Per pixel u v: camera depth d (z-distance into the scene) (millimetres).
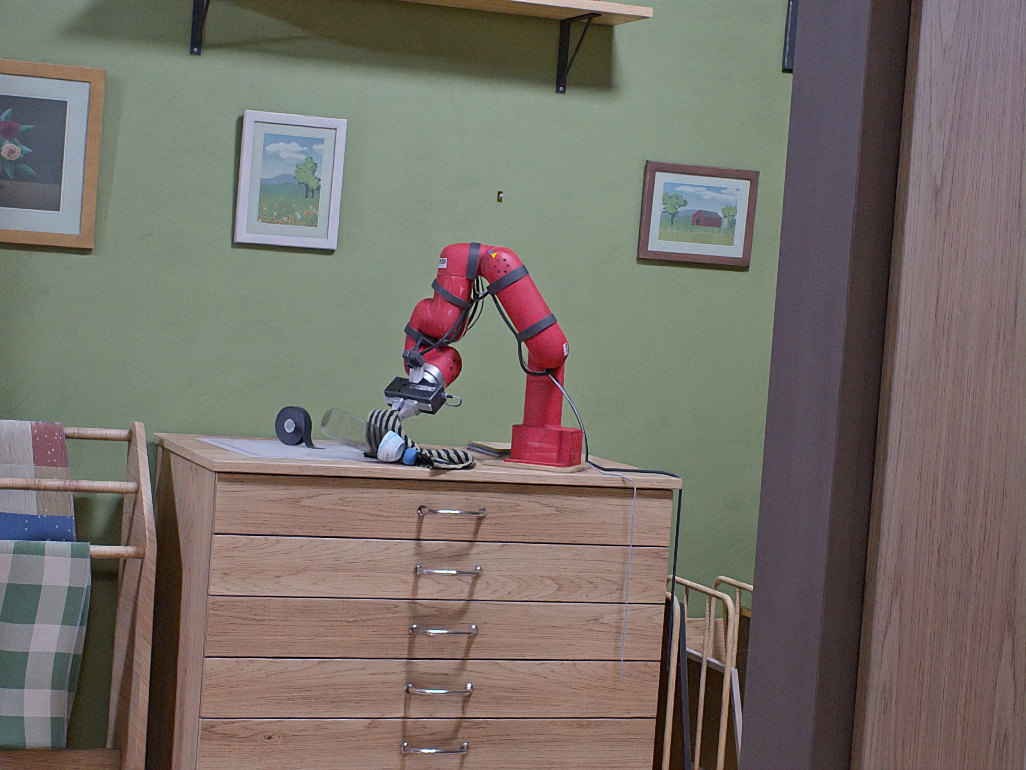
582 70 5127
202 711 4297
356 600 4390
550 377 4614
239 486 4292
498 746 4516
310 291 4938
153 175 4799
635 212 5197
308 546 4349
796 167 2080
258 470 4291
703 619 5296
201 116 4827
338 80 4928
